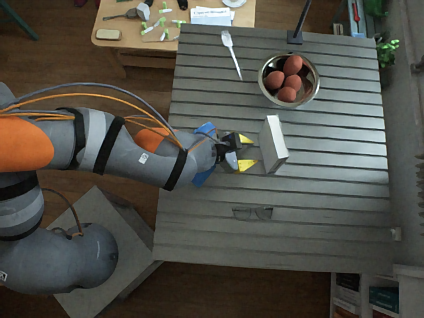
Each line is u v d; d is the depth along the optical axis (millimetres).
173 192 1013
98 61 1993
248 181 1024
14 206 598
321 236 976
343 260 956
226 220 990
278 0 2131
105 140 613
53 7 2117
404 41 1417
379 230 981
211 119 1082
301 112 1091
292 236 976
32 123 519
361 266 951
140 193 1762
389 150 1564
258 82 1039
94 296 1087
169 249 965
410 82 1353
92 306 1077
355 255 960
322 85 1120
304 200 1007
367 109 1096
